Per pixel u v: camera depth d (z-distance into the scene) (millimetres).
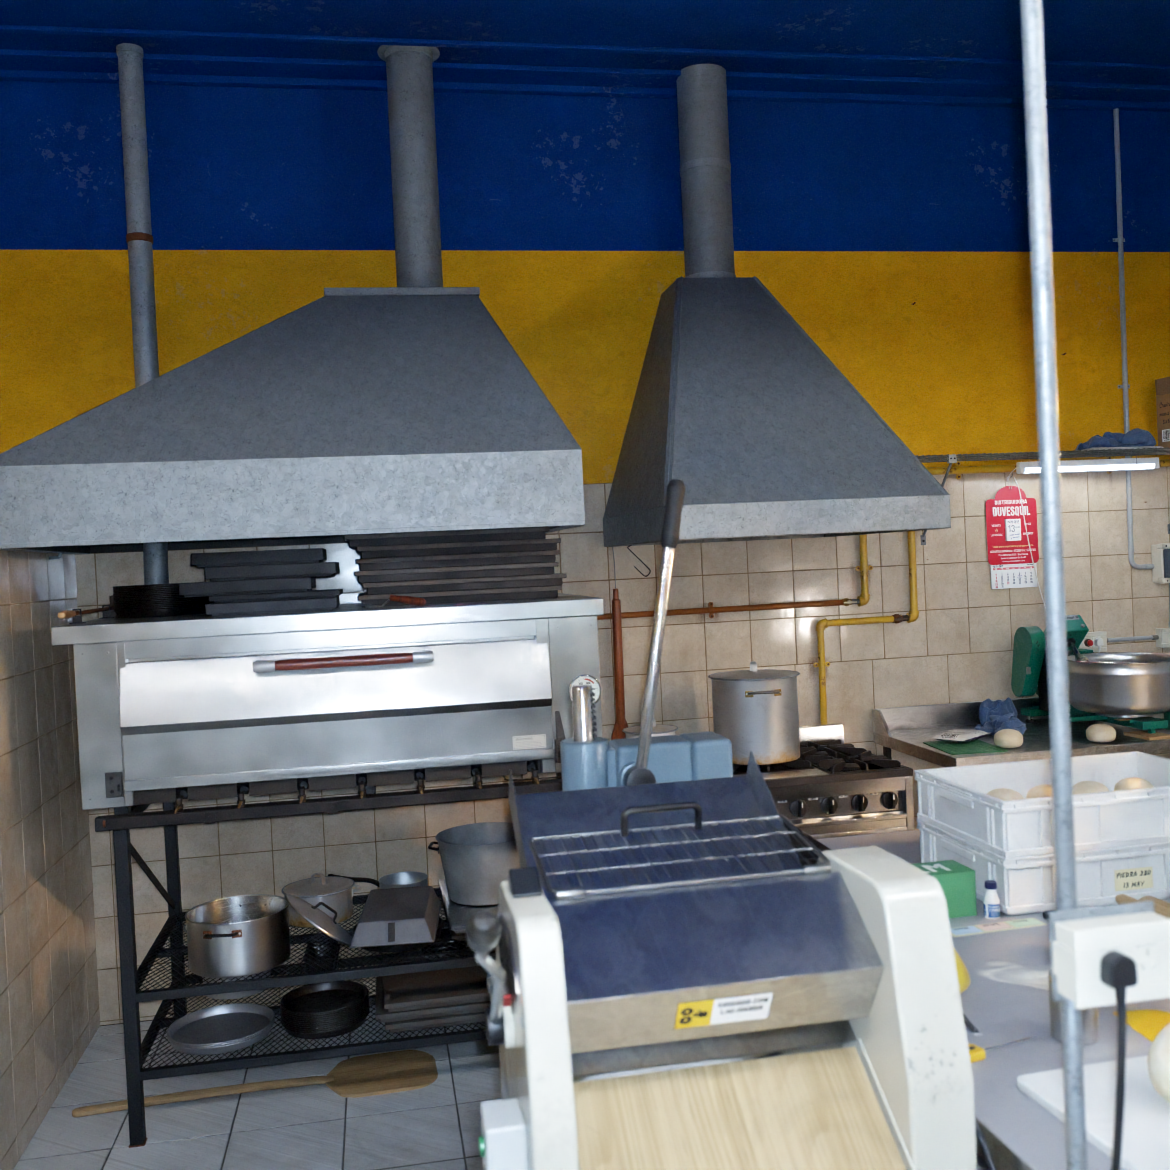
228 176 4506
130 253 4213
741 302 4479
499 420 3665
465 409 3683
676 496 2291
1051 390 1293
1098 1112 1550
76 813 4253
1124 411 5185
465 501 3551
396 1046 3618
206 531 3415
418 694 3583
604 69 4586
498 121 4692
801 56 4533
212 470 3417
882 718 4868
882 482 3915
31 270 4381
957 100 5001
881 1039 1566
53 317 4397
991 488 5089
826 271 4948
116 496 3370
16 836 3552
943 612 5054
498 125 4692
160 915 4481
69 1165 3387
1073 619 4853
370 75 4512
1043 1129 1542
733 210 4872
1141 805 2472
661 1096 1553
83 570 4420
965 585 5071
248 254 4522
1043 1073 1671
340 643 3569
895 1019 1519
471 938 1335
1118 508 5201
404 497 3518
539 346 4730
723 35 4352
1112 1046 1783
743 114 4876
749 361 4253
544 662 3669
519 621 3667
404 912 3775
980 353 5079
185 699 3466
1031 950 2217
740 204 4877
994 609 5097
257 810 3468
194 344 4489
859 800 4132
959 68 4755
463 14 4091
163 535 3394
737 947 1557
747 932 1579
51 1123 3658
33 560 3873
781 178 4909
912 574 4969
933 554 5043
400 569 3846
